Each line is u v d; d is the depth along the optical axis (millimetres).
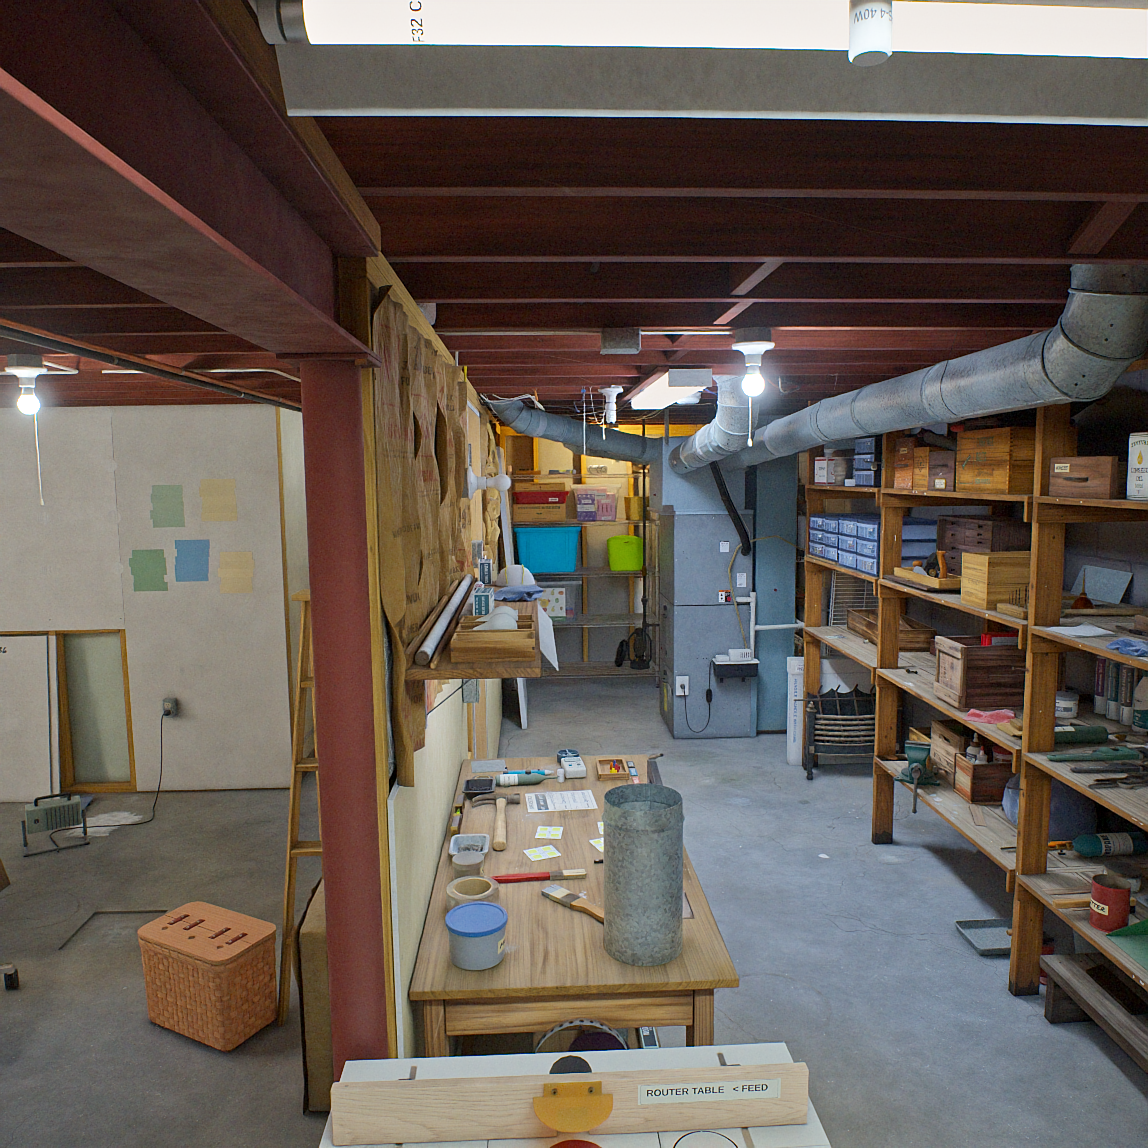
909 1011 2901
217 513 4853
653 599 7857
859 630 4910
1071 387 1990
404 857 1591
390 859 1498
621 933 1660
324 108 549
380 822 1489
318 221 1183
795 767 5319
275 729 5000
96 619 4884
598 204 1600
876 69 548
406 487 1651
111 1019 2899
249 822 4567
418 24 463
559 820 2352
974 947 3259
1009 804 3354
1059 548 2806
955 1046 2717
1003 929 3402
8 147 459
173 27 659
